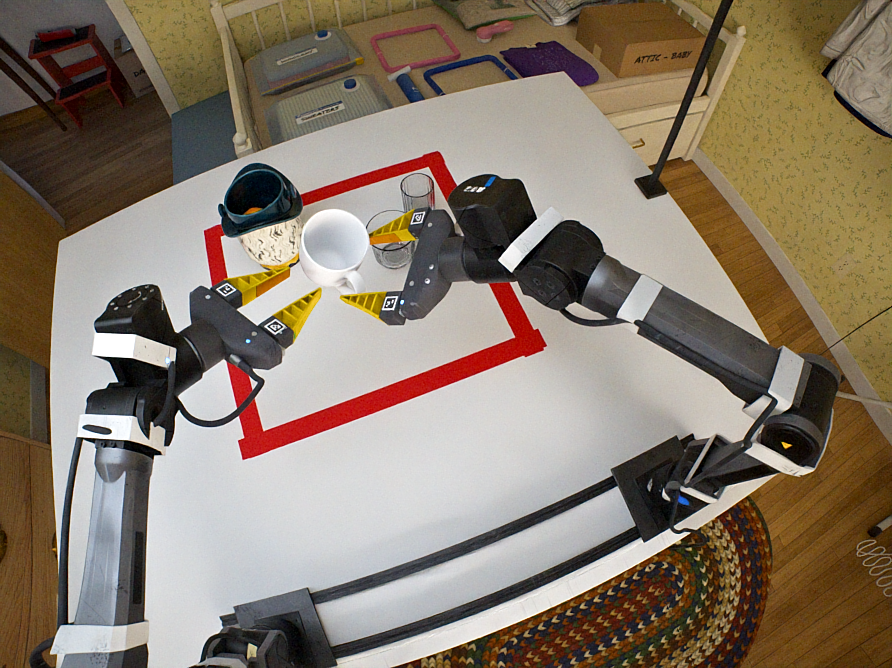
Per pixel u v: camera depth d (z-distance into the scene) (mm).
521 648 1311
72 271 978
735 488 742
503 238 455
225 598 678
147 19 1484
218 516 741
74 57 2443
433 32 1801
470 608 663
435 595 688
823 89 1344
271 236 843
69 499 308
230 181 1072
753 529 1429
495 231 455
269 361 488
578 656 1288
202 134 1789
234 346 476
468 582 697
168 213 1038
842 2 1203
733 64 1644
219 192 1057
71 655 263
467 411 820
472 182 476
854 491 1460
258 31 1723
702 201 2086
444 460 784
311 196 1037
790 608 1297
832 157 1418
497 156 1079
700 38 1571
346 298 615
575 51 1736
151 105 2557
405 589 693
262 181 863
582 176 1050
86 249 1006
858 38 1045
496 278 512
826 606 1291
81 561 689
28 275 1669
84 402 829
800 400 339
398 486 767
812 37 1307
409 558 715
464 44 1751
